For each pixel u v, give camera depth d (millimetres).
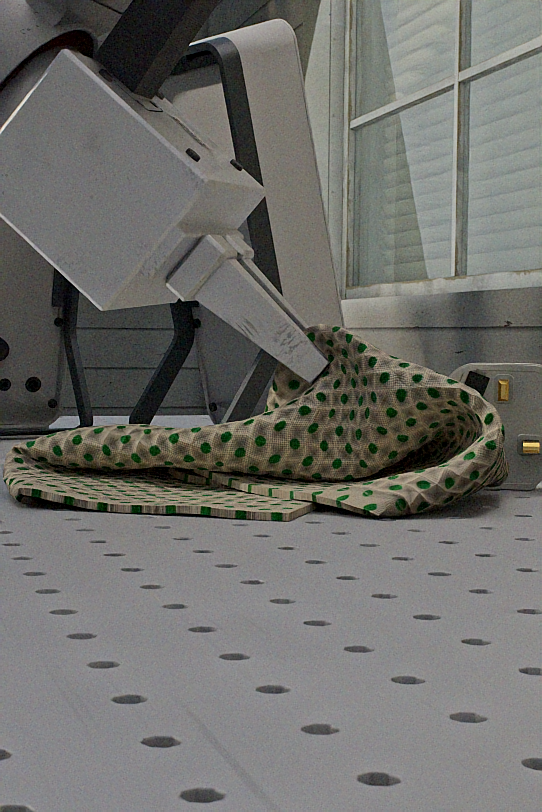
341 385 525
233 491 513
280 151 746
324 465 517
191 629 288
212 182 498
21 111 507
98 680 243
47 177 507
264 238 742
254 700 231
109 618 296
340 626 290
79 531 426
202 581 342
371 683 243
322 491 478
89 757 199
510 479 553
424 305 2935
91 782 188
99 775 191
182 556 380
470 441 499
